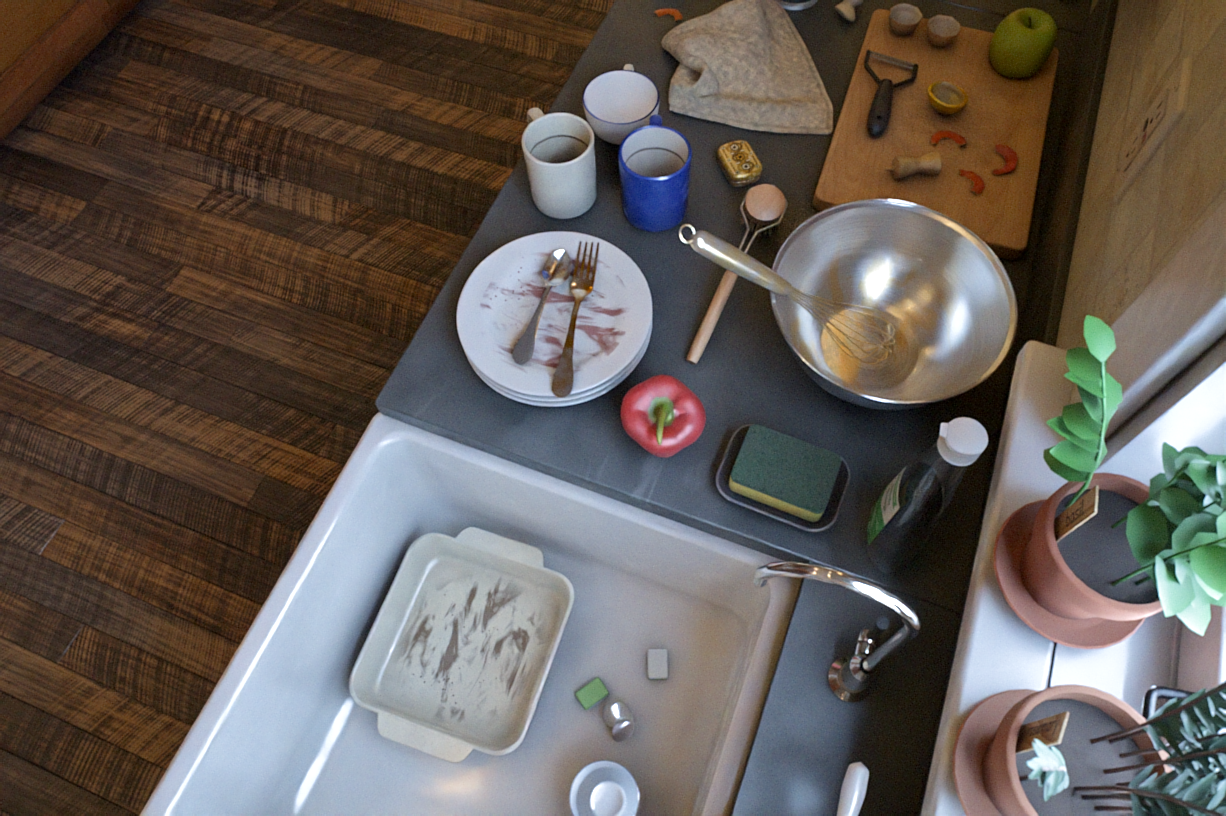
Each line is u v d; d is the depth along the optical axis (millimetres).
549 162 1027
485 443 884
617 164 1060
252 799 886
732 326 946
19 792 1568
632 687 1007
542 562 1020
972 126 1053
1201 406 527
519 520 1027
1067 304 819
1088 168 913
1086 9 1184
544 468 880
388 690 1002
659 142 977
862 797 592
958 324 905
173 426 1921
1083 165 919
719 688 998
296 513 1819
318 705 966
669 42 1126
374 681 1003
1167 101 703
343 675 997
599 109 1080
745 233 961
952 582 808
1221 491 464
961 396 901
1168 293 550
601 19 2542
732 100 1074
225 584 1748
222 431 1913
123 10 2568
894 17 1134
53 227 2197
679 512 845
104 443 1903
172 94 2422
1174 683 575
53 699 1645
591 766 903
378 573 1012
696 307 958
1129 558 545
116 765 1588
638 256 992
